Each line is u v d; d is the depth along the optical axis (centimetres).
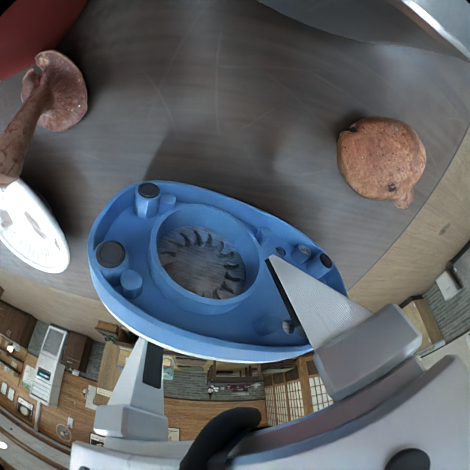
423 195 9.1
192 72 5.3
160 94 5.7
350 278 15.5
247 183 8.9
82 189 8.2
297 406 216.9
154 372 5.9
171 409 278.8
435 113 5.3
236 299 5.8
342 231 11.3
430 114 5.5
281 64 5.2
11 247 8.2
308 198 9.5
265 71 5.4
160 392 5.7
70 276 14.2
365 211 10.2
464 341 121.4
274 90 5.9
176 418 267.5
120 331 220.6
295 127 7.0
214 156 7.8
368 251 12.9
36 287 162.5
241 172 8.4
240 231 8.3
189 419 272.5
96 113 5.7
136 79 5.1
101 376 200.8
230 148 7.6
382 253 13.2
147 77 5.1
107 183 8.2
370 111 6.1
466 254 127.8
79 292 16.4
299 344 6.8
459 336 131.9
